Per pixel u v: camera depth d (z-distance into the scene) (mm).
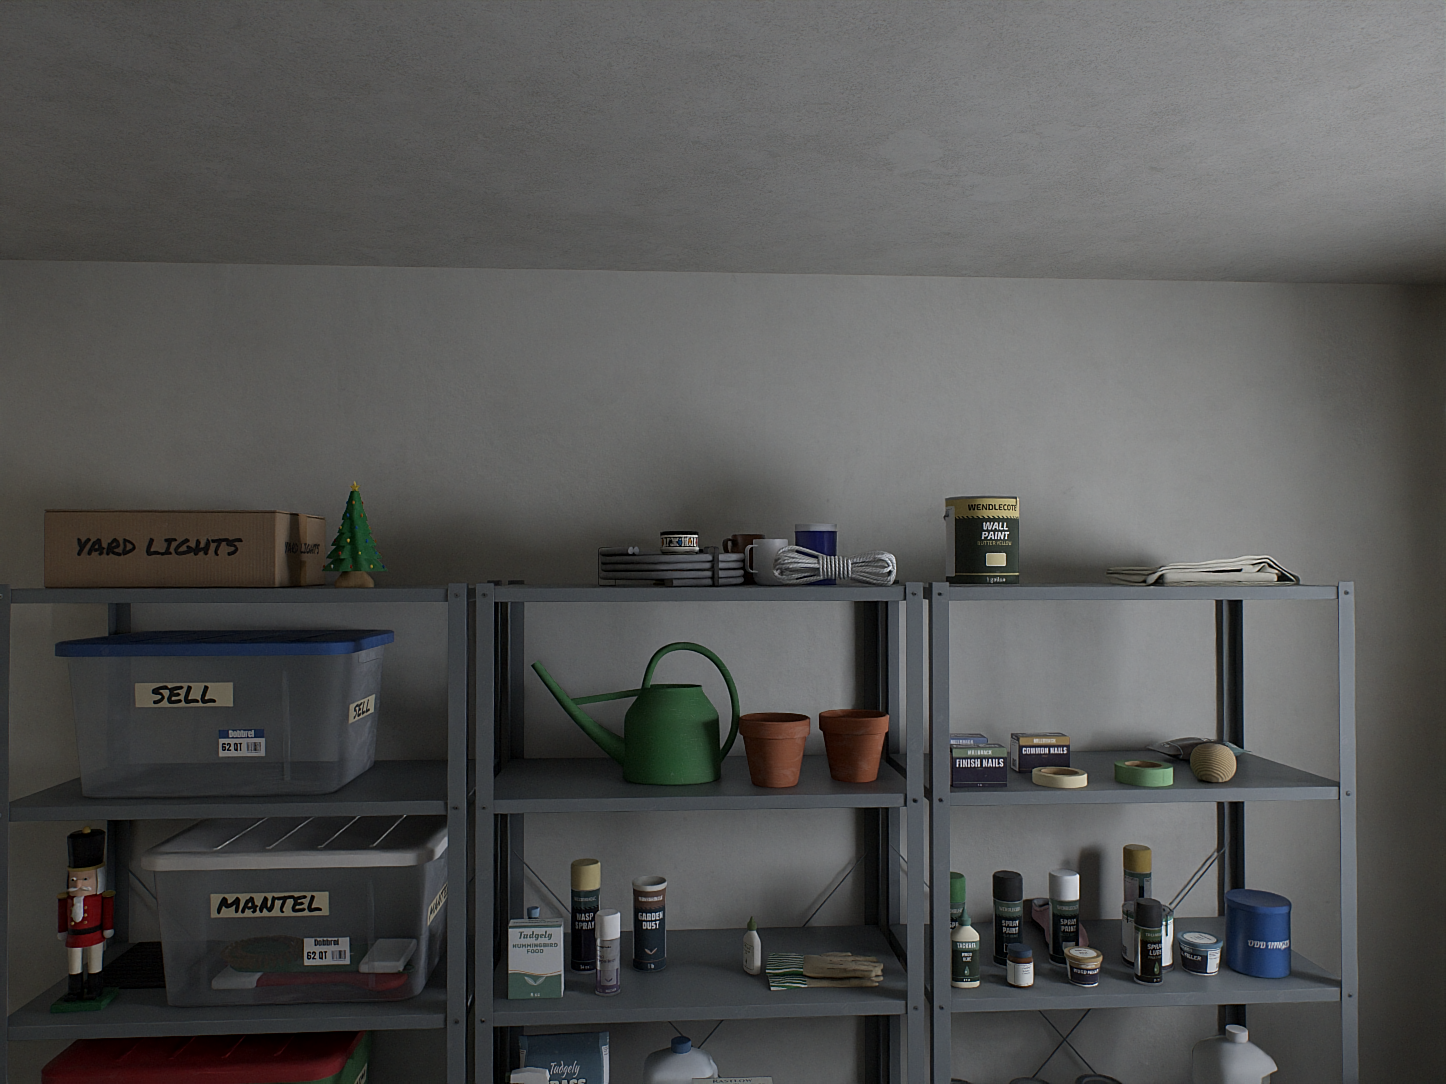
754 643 2596
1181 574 2259
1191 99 1640
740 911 2585
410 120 1715
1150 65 1529
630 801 2102
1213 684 2673
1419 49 1482
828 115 1697
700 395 2595
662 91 1611
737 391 2601
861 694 2612
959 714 2628
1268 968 2246
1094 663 2653
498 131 1758
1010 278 2651
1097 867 2646
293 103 1651
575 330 2576
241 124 1730
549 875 2555
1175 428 2675
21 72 1547
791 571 2298
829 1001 2131
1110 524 2660
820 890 2599
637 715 2240
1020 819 2635
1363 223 2235
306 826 2316
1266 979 2242
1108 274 2623
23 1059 2467
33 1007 2106
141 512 2112
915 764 2138
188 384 2512
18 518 2482
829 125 1736
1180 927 2566
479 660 2082
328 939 2110
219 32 1432
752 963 2268
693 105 1660
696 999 2141
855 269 2577
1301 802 2685
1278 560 2689
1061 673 2647
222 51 1485
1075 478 2656
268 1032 2049
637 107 1667
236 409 2519
